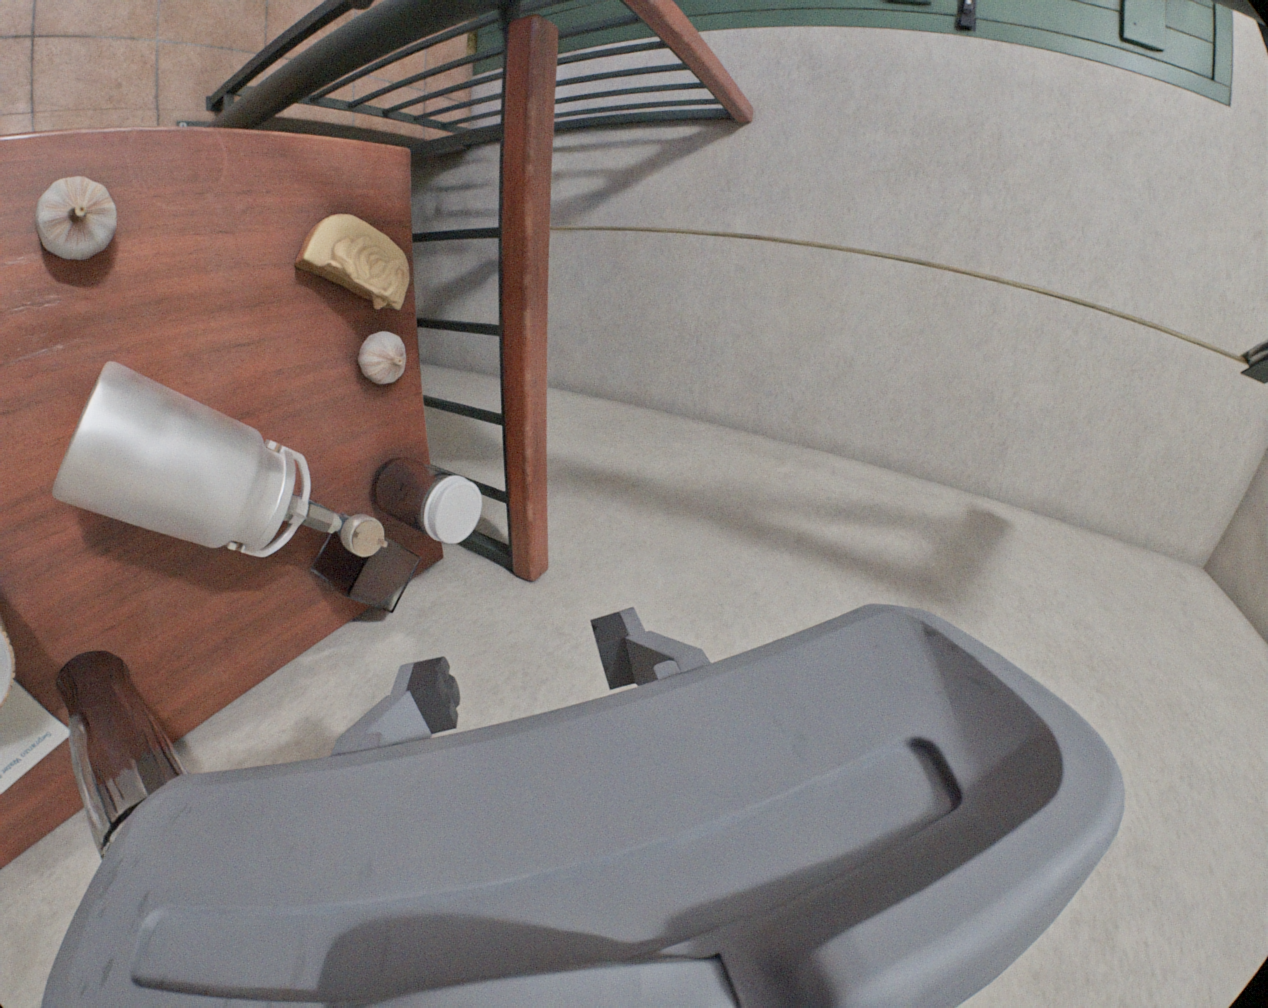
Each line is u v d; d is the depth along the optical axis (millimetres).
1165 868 231
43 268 181
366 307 443
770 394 1188
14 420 189
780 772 67
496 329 511
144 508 216
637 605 615
